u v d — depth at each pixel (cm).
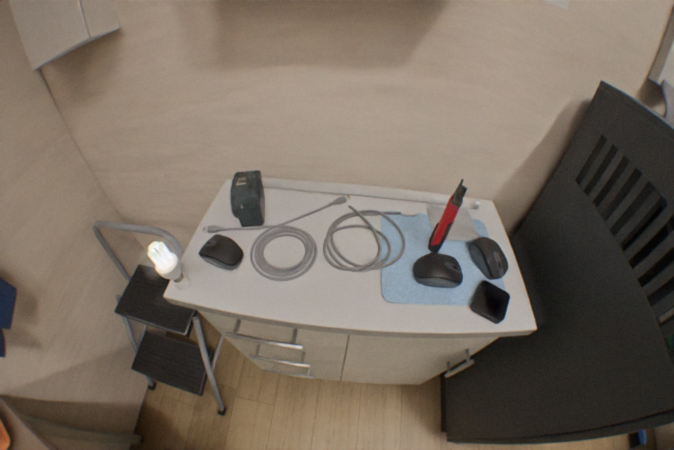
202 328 120.7
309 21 36.7
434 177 59.4
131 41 37.3
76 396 53.8
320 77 44.9
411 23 35.1
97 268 73.0
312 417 94.9
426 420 92.6
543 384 41.4
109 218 78.7
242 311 41.3
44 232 49.6
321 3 34.1
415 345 53.6
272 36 39.0
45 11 20.8
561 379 36.5
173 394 95.3
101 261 75.1
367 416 95.4
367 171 60.6
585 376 30.5
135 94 47.3
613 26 23.2
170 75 44.4
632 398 18.8
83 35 27.2
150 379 93.6
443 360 63.8
